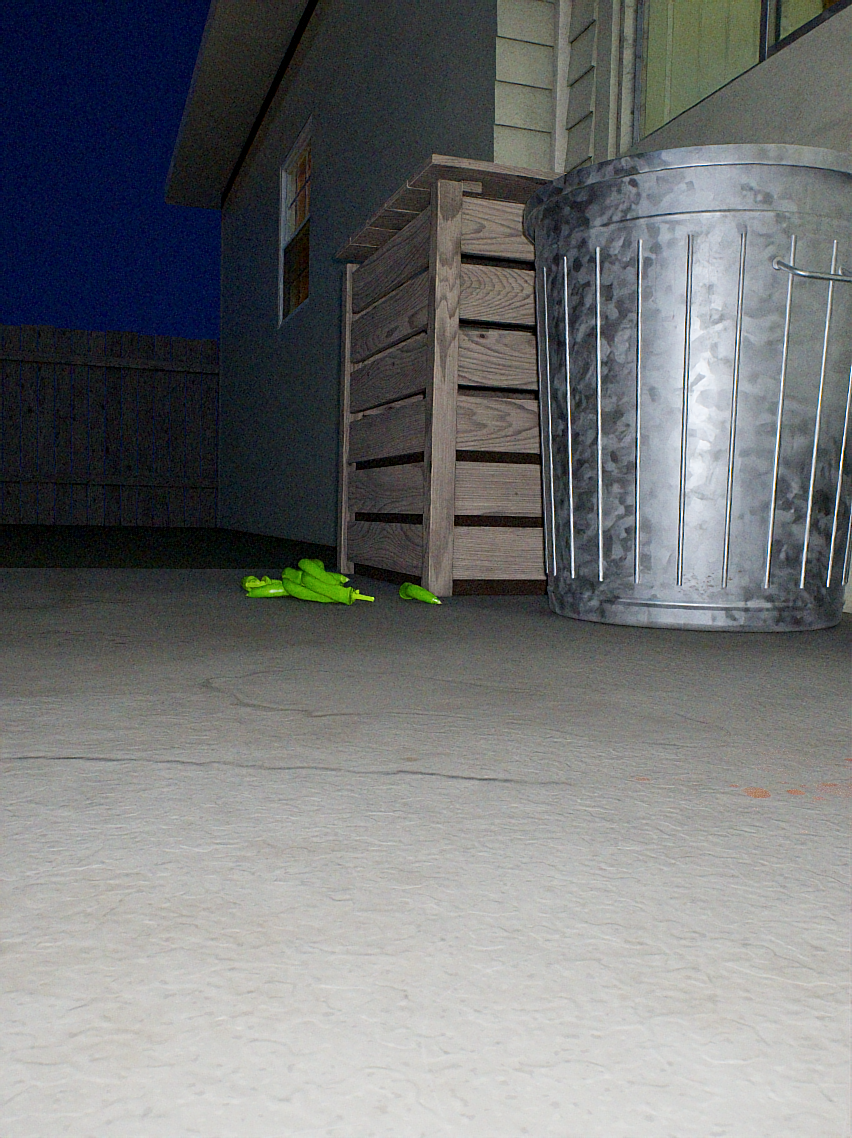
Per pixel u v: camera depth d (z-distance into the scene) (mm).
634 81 2414
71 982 309
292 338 5085
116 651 1013
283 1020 289
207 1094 251
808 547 1326
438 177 1786
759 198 1251
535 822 481
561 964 329
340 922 358
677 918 369
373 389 2154
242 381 6689
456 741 648
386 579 2120
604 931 356
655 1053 276
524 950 339
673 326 1289
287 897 380
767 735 689
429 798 517
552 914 370
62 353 9314
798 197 1255
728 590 1312
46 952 329
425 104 3110
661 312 1293
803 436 1301
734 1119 246
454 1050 275
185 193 7743
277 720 700
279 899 378
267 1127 238
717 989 314
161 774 551
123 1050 271
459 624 1337
